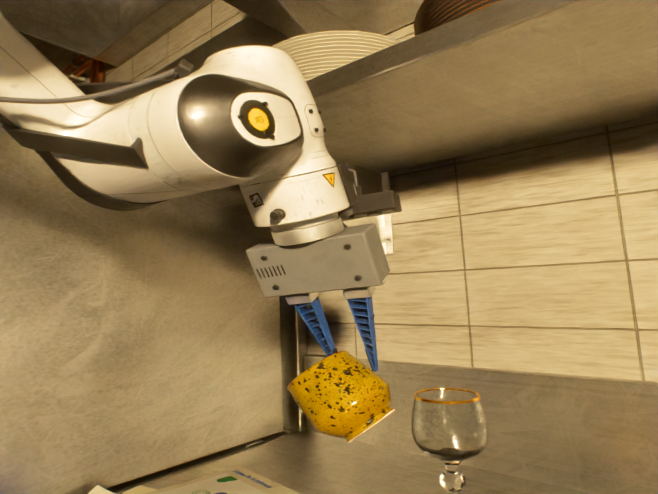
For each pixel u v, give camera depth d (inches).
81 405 21.55
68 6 54.18
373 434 27.90
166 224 26.28
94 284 22.80
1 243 20.03
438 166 27.93
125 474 22.60
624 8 12.74
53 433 20.51
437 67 15.98
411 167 29.13
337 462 25.08
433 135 23.10
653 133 21.00
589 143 22.69
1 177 20.37
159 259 25.65
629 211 21.33
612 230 21.70
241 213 30.55
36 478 19.77
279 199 14.89
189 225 27.42
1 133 20.59
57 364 21.03
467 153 26.29
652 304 20.41
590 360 21.74
